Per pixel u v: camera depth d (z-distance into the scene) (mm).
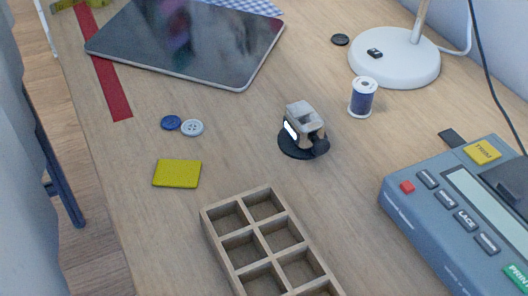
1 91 644
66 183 1391
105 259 1474
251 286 441
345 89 637
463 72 664
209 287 444
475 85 645
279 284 434
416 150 563
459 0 676
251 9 764
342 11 766
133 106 610
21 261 402
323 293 437
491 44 651
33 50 2192
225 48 680
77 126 1863
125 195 514
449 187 470
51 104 1947
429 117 602
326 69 665
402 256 468
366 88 569
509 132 585
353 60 657
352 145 568
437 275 454
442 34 727
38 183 649
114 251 1493
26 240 444
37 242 525
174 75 646
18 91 788
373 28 698
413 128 588
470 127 590
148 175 533
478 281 403
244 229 456
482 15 649
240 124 590
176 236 481
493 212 449
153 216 496
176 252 468
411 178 477
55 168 1337
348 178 534
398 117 601
